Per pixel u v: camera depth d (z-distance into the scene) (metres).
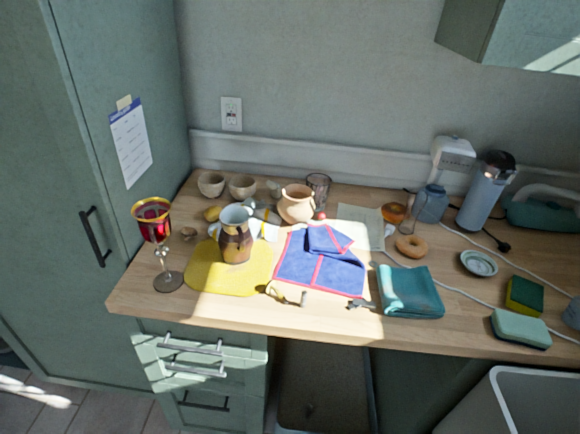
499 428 0.591
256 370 0.828
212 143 1.104
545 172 1.026
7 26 0.470
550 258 0.894
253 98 1.007
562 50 0.572
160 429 1.265
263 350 0.764
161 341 0.789
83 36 0.534
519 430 0.824
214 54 0.937
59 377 1.242
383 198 1.092
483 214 0.906
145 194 0.832
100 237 0.721
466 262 0.844
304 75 0.949
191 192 1.044
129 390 1.232
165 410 1.069
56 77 0.505
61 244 0.761
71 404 1.313
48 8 0.456
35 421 1.249
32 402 1.304
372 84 0.945
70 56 0.511
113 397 1.348
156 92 0.824
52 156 0.608
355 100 0.979
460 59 0.878
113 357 1.091
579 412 0.737
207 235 0.878
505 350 0.647
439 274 0.815
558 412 0.745
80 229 0.723
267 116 1.038
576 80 0.875
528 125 0.966
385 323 0.685
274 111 1.026
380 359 1.371
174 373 0.904
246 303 0.705
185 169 1.102
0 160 0.627
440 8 0.811
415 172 1.093
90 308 0.918
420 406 0.929
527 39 0.568
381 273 0.770
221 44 0.919
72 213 0.695
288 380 1.389
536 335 0.645
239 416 1.052
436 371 0.860
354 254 0.829
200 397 0.990
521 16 0.548
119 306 0.681
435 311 0.678
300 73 0.947
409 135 1.027
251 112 1.035
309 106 1.005
